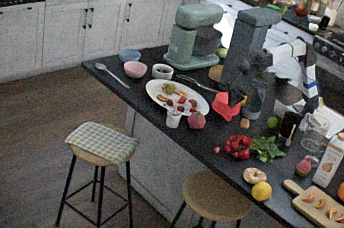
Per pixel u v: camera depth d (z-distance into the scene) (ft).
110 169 9.538
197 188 6.270
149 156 8.444
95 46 13.374
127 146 6.775
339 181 5.504
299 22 11.749
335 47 10.925
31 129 10.263
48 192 8.512
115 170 9.540
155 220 8.401
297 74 12.190
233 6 13.408
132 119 8.529
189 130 6.006
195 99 6.729
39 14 11.322
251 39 6.507
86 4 12.260
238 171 5.370
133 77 6.991
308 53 5.895
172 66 7.721
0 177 8.576
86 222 8.009
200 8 7.349
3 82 11.903
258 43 6.681
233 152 5.592
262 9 6.862
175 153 7.809
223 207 5.992
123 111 11.740
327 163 5.185
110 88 6.759
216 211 5.891
